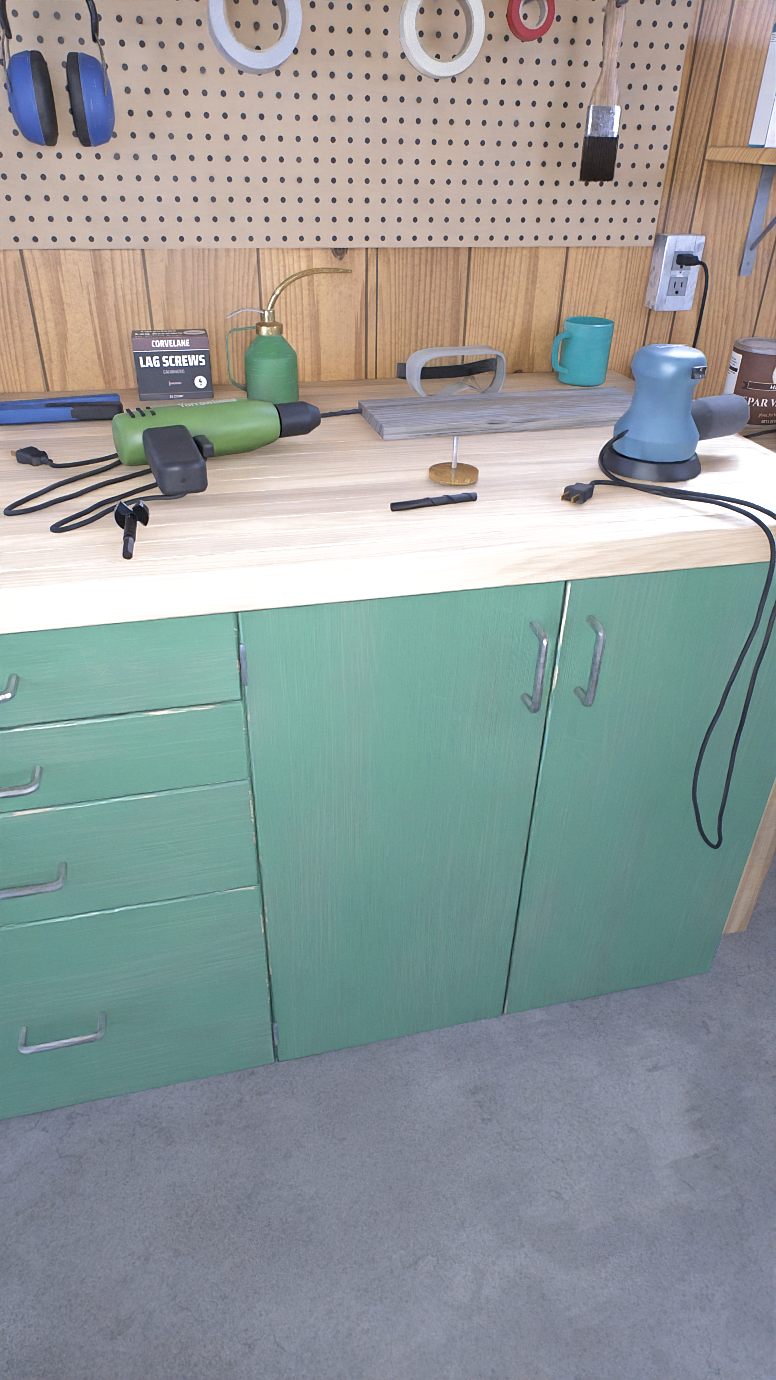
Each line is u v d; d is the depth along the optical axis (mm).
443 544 854
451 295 1385
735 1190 1201
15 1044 1095
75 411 1172
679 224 1412
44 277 1235
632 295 1457
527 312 1429
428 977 1228
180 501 938
